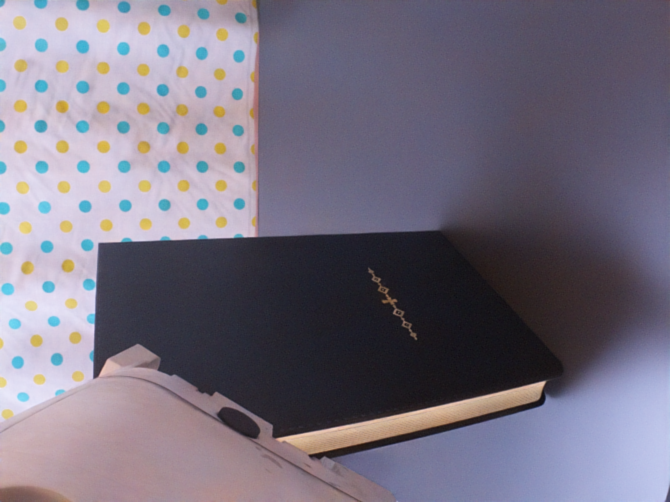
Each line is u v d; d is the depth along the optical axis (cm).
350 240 30.6
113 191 74.1
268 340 21.9
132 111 74.1
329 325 23.5
